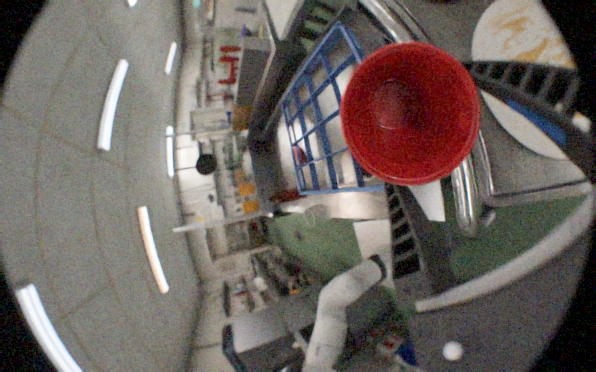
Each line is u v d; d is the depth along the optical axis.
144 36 1.254
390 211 0.073
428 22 0.109
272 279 3.525
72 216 0.442
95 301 0.388
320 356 0.265
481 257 0.448
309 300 1.630
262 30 0.585
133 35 0.970
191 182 3.562
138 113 1.609
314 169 0.627
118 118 1.121
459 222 0.100
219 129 1.268
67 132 0.407
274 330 1.193
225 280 3.259
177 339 1.133
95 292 0.430
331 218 1.871
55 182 0.313
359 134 0.086
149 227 1.680
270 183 1.437
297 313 1.422
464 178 0.092
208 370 0.946
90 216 0.640
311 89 0.524
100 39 0.455
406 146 0.093
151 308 1.026
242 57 0.530
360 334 0.850
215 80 2.189
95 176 0.765
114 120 1.046
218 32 1.318
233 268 3.523
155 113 2.261
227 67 0.752
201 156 1.254
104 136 0.839
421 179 0.066
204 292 2.972
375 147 0.093
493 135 0.091
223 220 1.171
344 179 0.567
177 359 0.862
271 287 2.092
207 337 1.576
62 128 0.351
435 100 0.068
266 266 3.700
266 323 1.314
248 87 0.746
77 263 0.374
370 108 0.125
